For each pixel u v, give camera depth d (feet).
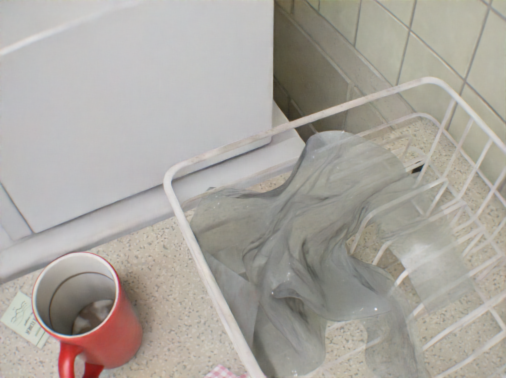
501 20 1.414
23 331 1.440
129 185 1.867
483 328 1.452
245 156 2.095
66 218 1.832
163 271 1.595
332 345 1.442
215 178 2.027
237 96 1.774
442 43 1.756
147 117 1.650
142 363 1.406
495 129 1.662
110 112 1.555
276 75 3.516
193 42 1.498
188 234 1.202
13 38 1.216
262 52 1.662
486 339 1.428
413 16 1.856
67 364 1.123
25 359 1.391
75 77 1.383
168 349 1.435
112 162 1.731
